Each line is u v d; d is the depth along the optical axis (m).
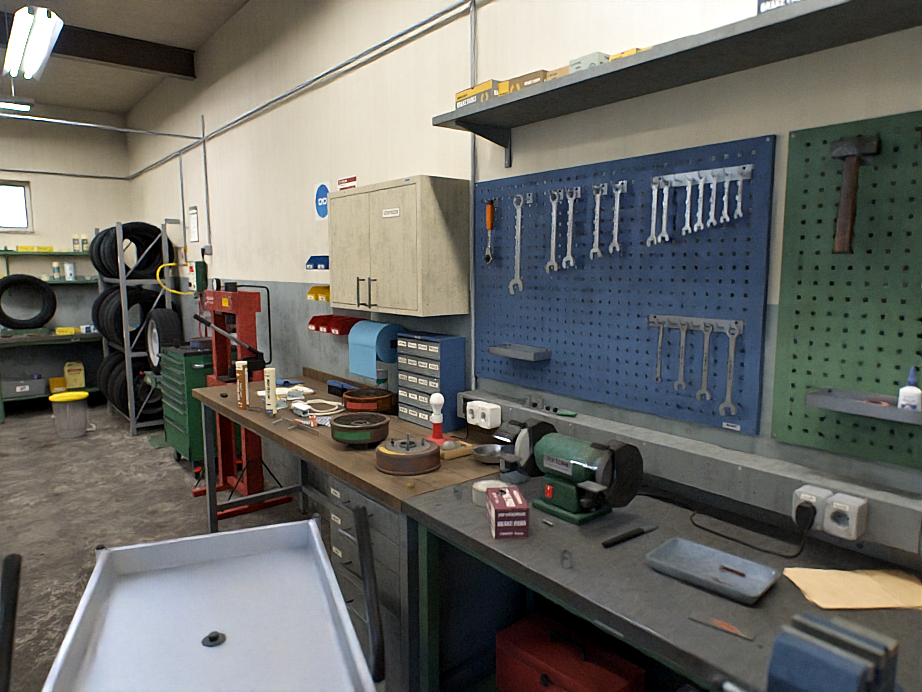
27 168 6.882
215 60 4.853
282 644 1.503
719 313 1.759
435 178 2.482
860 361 1.509
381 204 2.673
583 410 2.208
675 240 1.848
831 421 1.552
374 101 3.114
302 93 3.728
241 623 1.592
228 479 4.447
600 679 1.797
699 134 1.785
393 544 2.026
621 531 1.656
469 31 2.518
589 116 2.084
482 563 2.234
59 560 3.416
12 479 4.722
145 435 5.933
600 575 1.422
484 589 2.252
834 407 1.459
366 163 3.221
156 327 5.386
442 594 2.128
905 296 1.409
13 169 6.771
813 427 1.586
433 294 2.530
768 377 1.687
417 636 2.017
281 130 4.004
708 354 1.771
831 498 1.426
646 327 1.952
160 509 4.135
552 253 2.185
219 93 4.842
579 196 2.116
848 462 1.548
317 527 1.960
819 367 1.564
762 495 1.603
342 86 3.350
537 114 2.137
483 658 2.235
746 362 1.710
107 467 4.997
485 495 1.815
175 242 6.159
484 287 2.541
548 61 2.205
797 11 1.297
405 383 2.884
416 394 2.930
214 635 1.513
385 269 2.691
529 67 2.278
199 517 3.994
